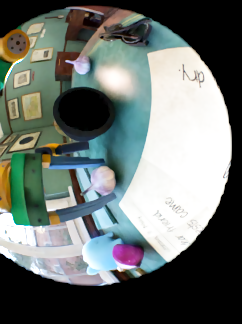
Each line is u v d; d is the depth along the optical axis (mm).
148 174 68
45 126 1866
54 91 1504
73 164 108
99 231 292
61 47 831
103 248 85
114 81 91
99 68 113
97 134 92
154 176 61
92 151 225
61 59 754
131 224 87
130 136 91
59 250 165
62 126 86
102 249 82
